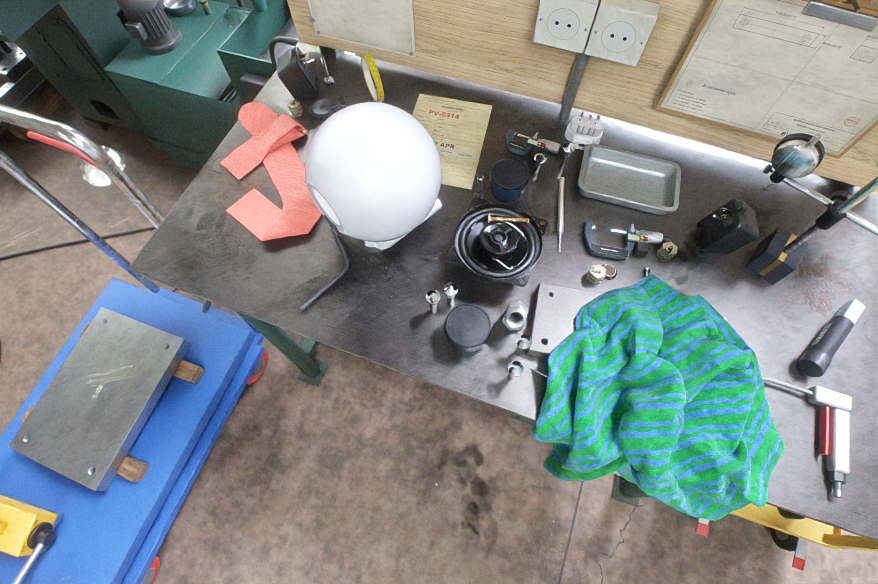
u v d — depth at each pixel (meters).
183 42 1.525
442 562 1.266
